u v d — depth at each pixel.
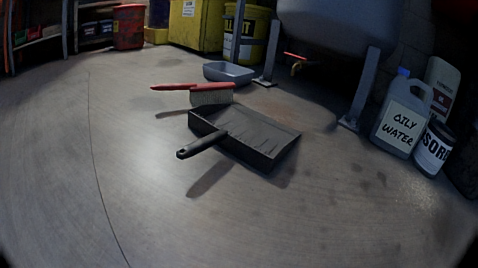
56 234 0.121
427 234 0.133
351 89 0.973
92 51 1.247
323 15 0.483
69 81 0.638
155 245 0.187
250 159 0.366
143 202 0.252
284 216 0.263
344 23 0.452
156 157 0.355
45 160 0.238
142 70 0.843
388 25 0.405
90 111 0.457
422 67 0.568
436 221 0.146
